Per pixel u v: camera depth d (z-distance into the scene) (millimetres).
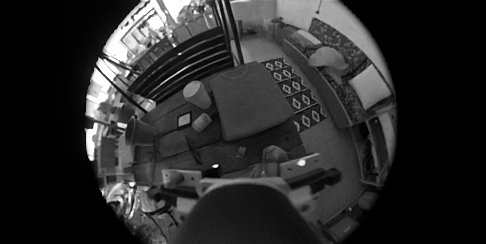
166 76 598
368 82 415
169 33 1084
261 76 372
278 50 1497
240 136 303
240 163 316
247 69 399
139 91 542
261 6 1227
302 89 1163
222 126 344
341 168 754
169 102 461
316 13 620
